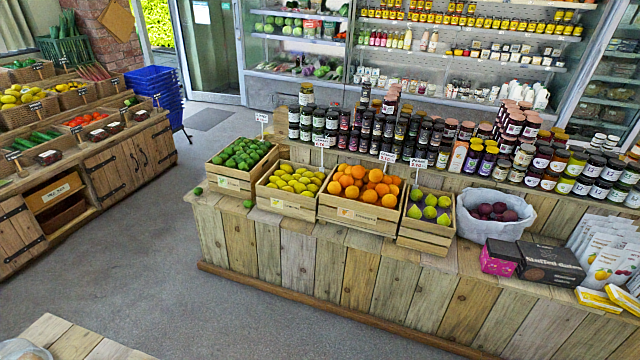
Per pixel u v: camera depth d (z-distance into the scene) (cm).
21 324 185.4
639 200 150.7
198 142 384.9
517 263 146.1
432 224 152.7
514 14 369.4
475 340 176.7
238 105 493.5
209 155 360.0
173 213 273.9
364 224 166.2
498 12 373.3
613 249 137.1
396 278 172.2
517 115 159.6
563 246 171.7
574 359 161.1
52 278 212.9
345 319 198.0
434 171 175.6
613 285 139.4
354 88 408.2
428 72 430.8
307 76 442.8
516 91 365.5
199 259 232.6
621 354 150.2
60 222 237.3
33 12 267.3
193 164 342.2
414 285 170.5
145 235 250.3
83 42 291.9
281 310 201.1
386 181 170.1
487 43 392.4
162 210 276.5
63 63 269.0
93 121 249.1
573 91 334.6
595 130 353.4
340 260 178.8
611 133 337.2
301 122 188.5
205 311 198.0
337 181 173.5
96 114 260.1
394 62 438.2
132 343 179.3
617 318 137.8
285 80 433.7
